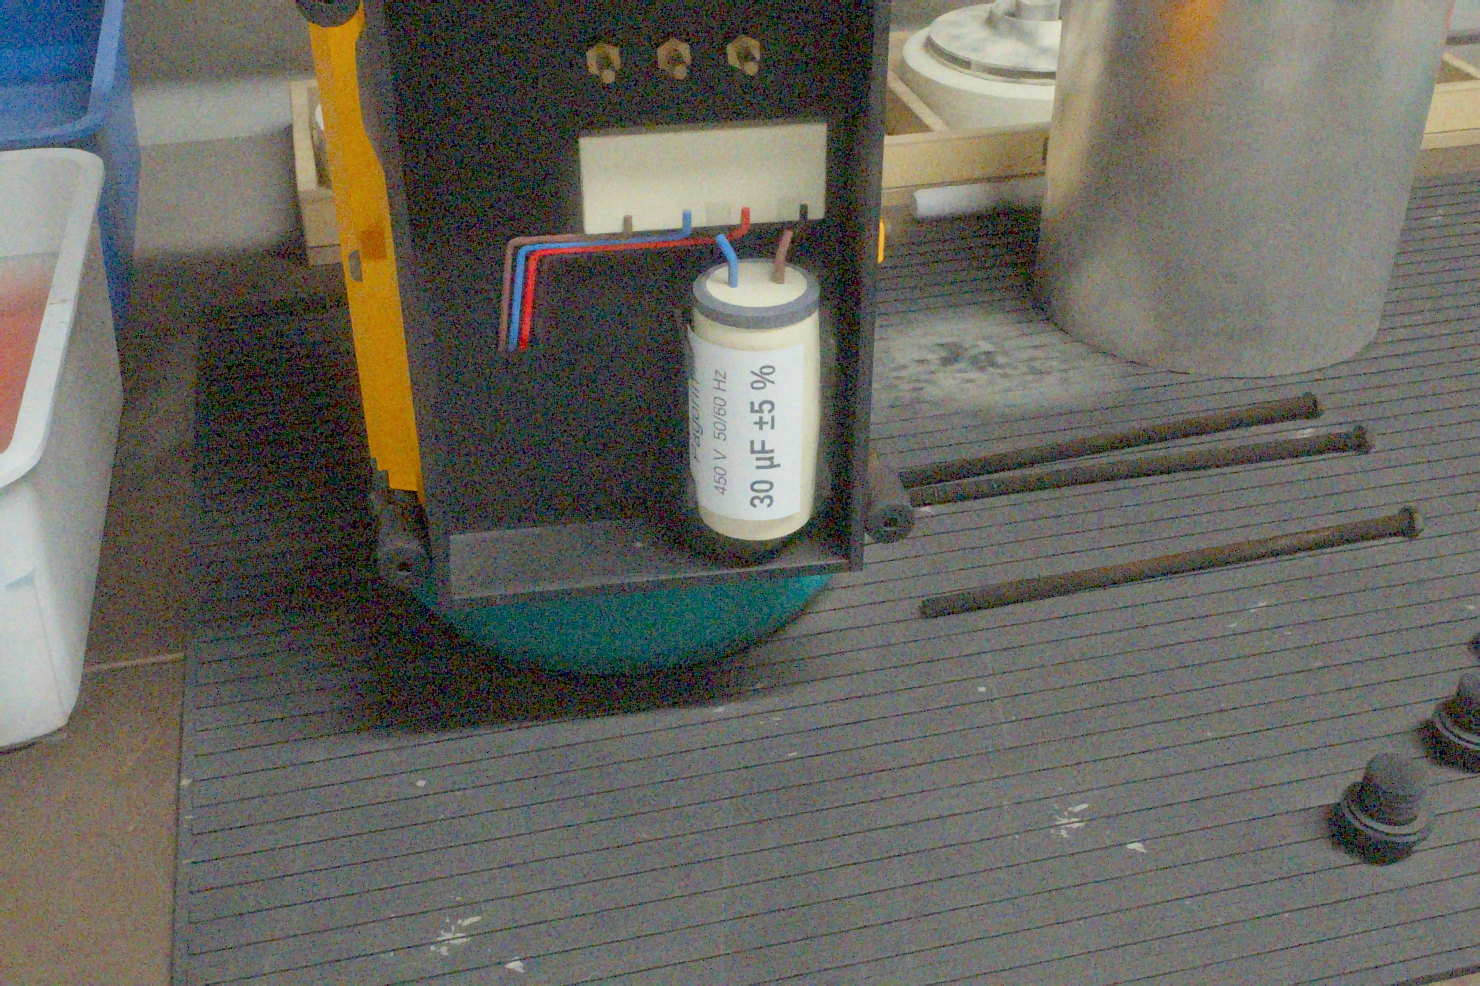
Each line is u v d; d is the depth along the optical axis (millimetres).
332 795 471
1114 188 655
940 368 678
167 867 453
